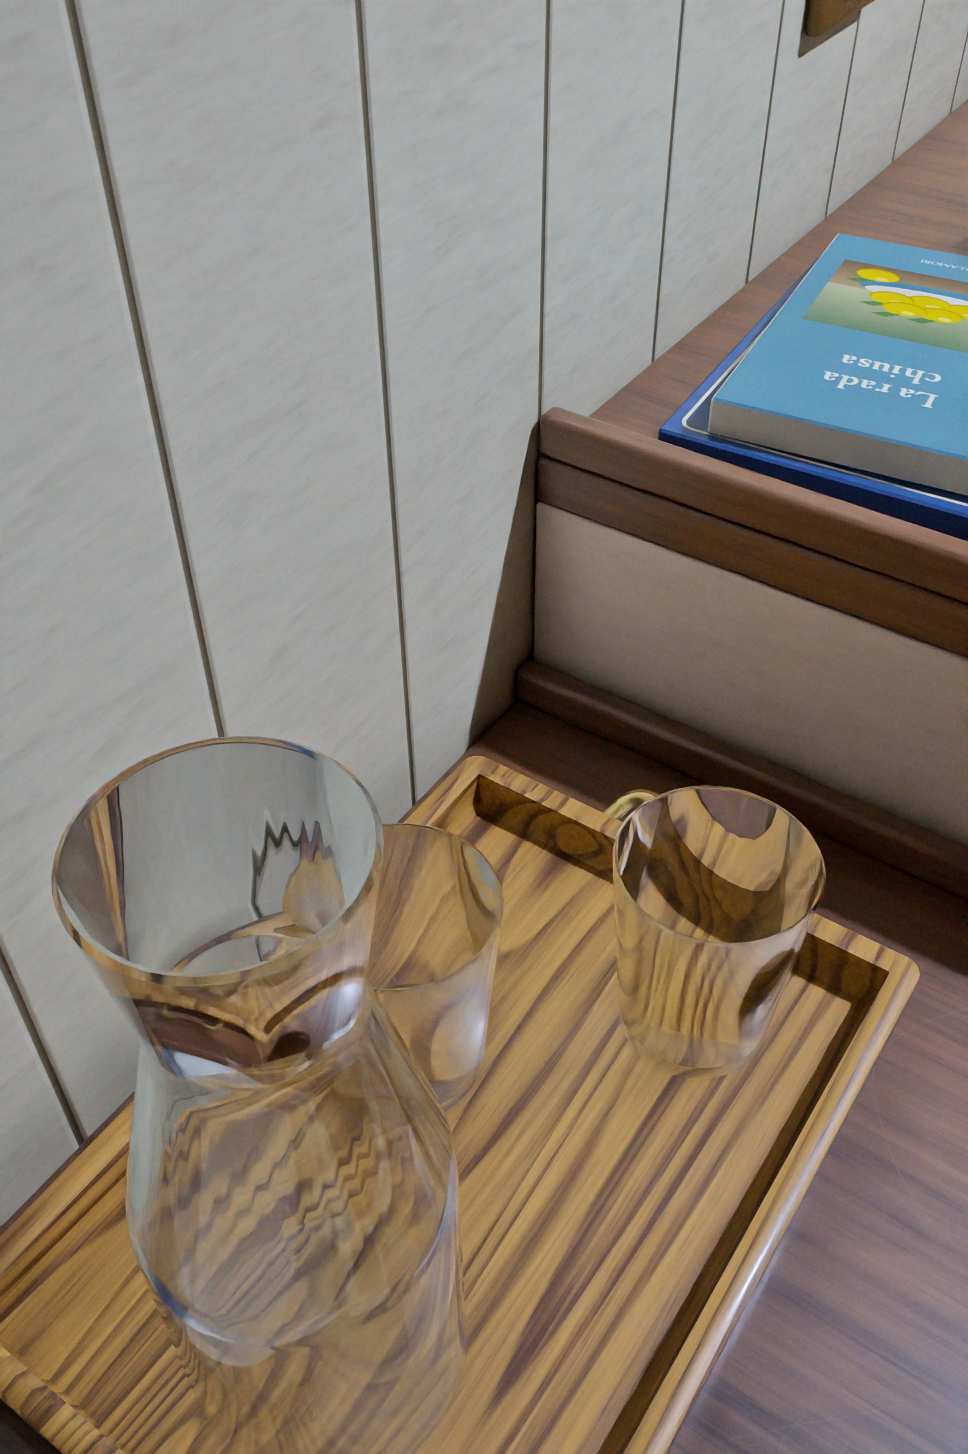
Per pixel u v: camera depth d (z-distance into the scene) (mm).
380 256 458
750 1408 437
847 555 541
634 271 624
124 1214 480
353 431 485
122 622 420
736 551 573
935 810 593
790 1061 522
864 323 631
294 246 419
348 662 544
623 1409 429
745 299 723
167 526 420
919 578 527
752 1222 453
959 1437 429
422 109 446
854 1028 533
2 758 398
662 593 612
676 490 572
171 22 346
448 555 580
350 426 482
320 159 414
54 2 315
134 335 377
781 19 652
